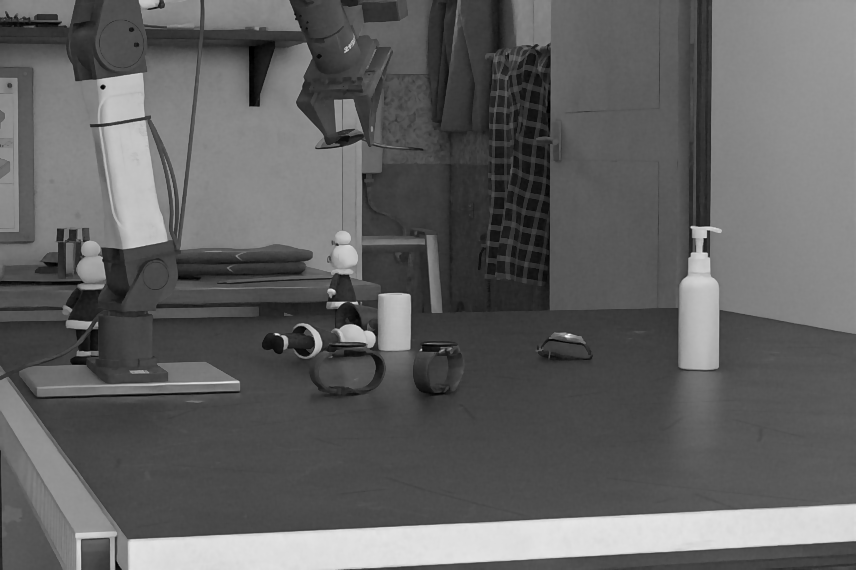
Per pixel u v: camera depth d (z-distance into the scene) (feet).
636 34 15.749
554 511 5.100
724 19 11.489
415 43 22.935
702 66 11.651
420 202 23.061
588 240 16.759
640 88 15.696
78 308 8.495
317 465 5.844
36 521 13.520
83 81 7.762
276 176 13.800
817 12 10.390
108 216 7.799
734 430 6.585
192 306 13.444
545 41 19.868
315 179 13.871
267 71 13.741
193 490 5.409
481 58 21.042
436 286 17.065
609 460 5.944
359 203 13.964
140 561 4.734
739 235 11.345
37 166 13.383
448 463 5.885
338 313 9.472
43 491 5.668
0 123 13.266
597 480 5.582
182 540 4.757
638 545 5.062
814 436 6.445
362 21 8.472
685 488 5.449
